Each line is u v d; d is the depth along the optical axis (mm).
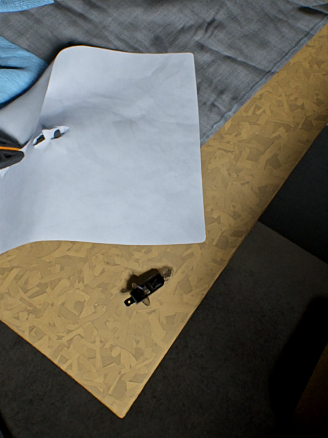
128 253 351
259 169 379
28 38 428
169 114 396
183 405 1075
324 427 1031
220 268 347
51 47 424
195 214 362
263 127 394
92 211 343
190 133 390
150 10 441
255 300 1166
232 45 426
